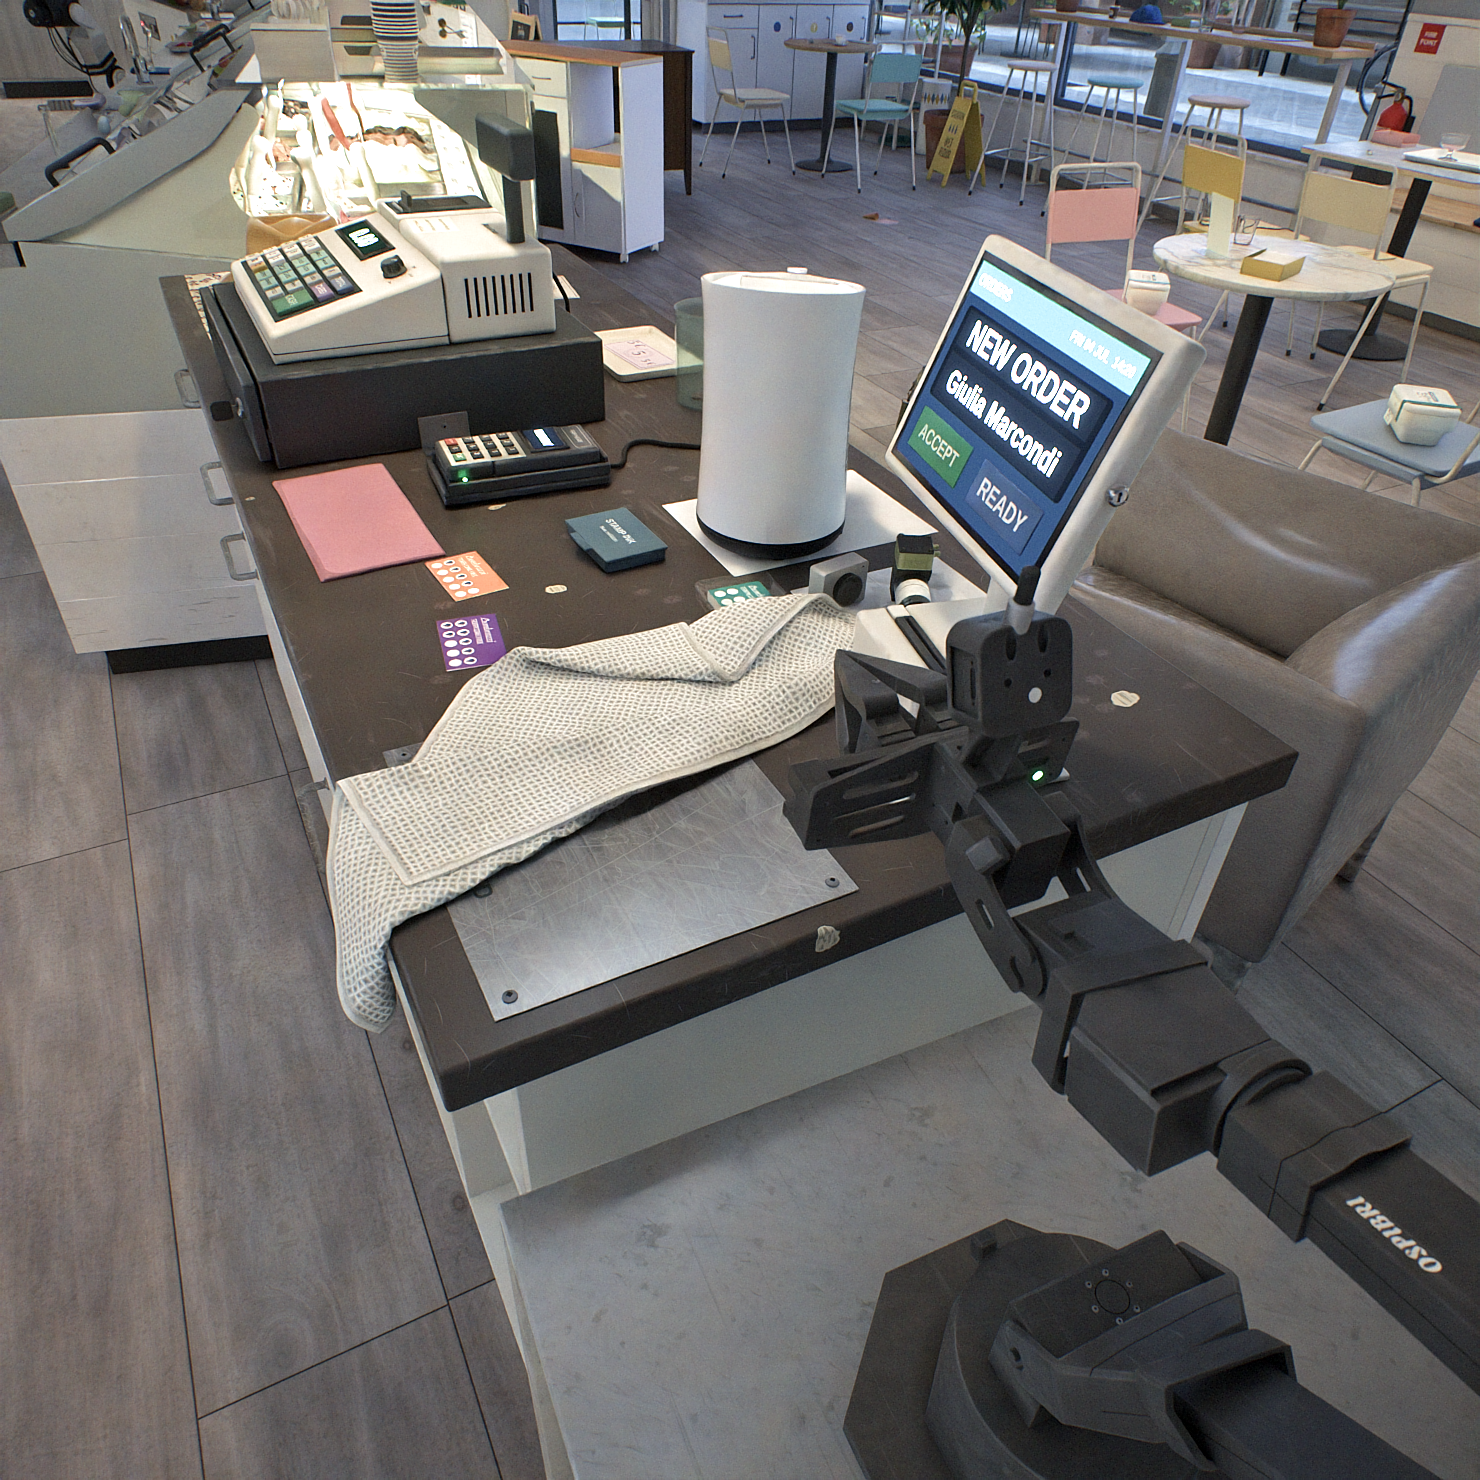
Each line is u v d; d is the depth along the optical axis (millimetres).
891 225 6410
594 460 1253
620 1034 688
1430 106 5270
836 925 735
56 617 2706
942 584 1111
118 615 2421
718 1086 797
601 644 972
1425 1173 346
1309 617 1813
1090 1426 455
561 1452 835
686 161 6742
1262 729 931
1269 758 899
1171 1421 418
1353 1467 384
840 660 592
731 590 1058
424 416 1312
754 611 996
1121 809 840
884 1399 583
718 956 708
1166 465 1984
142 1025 1753
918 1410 579
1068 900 472
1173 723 933
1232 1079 374
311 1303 1419
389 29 2075
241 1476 1262
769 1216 671
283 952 1884
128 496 2277
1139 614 1464
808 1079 852
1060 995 420
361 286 1285
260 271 1394
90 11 8740
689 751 853
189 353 1574
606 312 1802
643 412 1456
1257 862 1466
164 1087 1665
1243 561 1872
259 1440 1292
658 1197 678
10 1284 1425
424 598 1053
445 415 1320
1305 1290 647
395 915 714
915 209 6779
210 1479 1259
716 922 730
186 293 1801
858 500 1262
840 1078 752
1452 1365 309
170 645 2513
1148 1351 453
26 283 2008
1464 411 4246
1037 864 480
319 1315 1408
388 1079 1690
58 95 8989
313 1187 1546
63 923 1918
